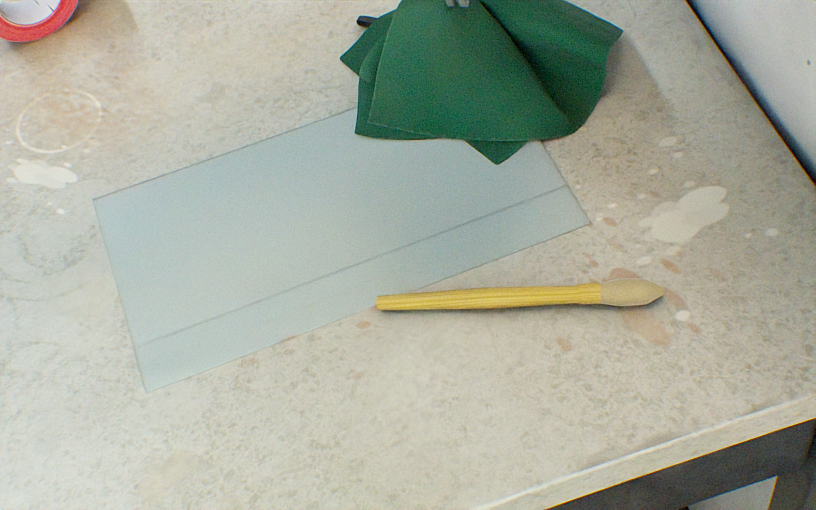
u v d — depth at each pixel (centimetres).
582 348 80.5
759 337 79.5
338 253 87.5
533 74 91.3
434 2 90.9
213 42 102.4
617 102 93.2
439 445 77.4
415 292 84.7
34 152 97.0
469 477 75.9
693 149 89.5
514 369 80.1
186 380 82.6
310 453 78.2
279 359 82.7
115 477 78.8
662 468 78.3
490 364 80.6
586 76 93.2
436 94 92.2
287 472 77.6
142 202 92.6
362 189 90.9
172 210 91.8
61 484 79.0
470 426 78.0
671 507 89.2
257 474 77.7
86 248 90.5
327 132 94.8
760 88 92.5
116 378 83.4
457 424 78.2
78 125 98.2
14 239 91.8
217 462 78.6
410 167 91.6
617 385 78.5
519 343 81.3
